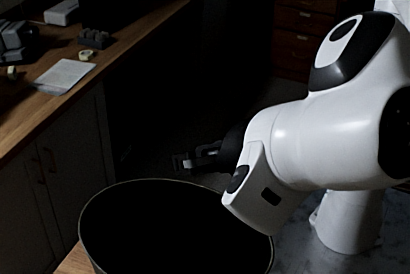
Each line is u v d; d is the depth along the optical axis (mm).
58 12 1919
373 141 320
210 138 2575
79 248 947
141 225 727
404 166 325
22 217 1457
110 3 1801
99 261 666
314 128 368
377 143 319
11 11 1994
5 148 1274
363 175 339
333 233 993
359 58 369
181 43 2618
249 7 3081
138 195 696
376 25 378
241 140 476
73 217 1769
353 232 966
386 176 330
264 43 3140
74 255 932
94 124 1752
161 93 2508
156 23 1964
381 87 332
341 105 351
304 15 2775
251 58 3194
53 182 1573
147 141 2548
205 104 2845
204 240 731
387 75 344
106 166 1910
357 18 400
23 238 1486
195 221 716
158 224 733
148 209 714
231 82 3058
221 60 2977
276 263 979
